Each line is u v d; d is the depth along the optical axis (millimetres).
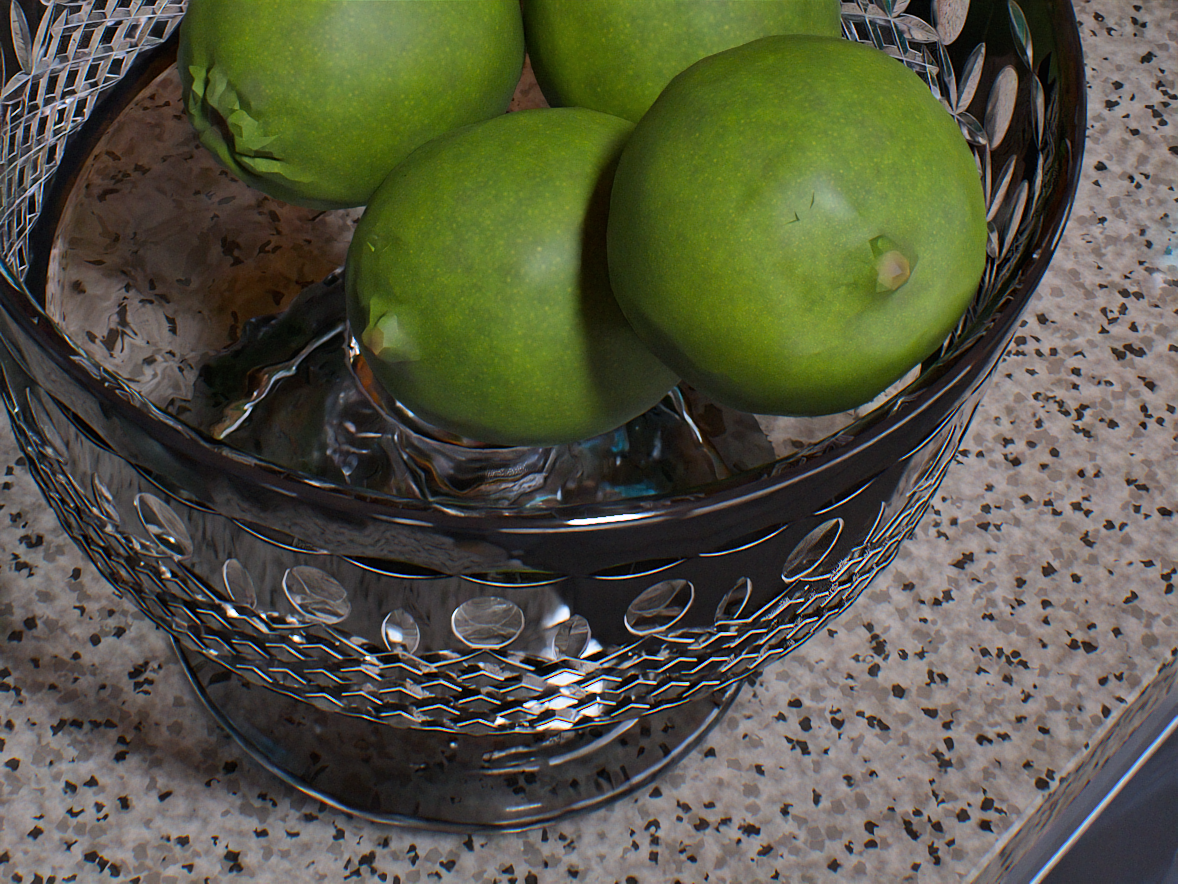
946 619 637
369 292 524
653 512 448
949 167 472
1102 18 757
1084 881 942
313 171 543
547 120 530
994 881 621
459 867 593
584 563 455
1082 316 694
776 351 463
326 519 450
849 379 468
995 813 608
